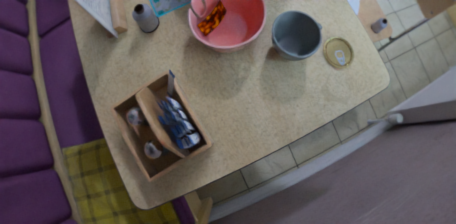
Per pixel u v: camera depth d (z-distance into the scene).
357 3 0.751
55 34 0.795
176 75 0.477
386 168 0.673
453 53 1.290
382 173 0.657
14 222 0.431
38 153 0.628
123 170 0.450
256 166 1.178
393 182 0.563
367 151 0.933
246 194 1.143
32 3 0.814
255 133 0.464
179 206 0.722
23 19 0.735
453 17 1.300
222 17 0.473
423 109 0.802
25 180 0.536
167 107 0.359
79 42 0.486
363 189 0.631
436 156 0.535
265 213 0.834
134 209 0.609
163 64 0.480
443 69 1.269
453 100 0.628
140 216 0.608
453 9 1.267
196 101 0.471
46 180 0.616
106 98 0.469
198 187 0.448
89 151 0.638
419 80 1.253
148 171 0.402
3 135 0.509
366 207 0.526
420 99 0.925
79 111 0.756
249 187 1.163
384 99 1.232
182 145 0.354
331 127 1.208
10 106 0.567
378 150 0.869
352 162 0.908
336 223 0.532
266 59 0.484
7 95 0.566
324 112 0.471
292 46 0.481
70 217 0.692
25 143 0.589
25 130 0.605
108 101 0.468
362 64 0.486
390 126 1.063
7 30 0.648
